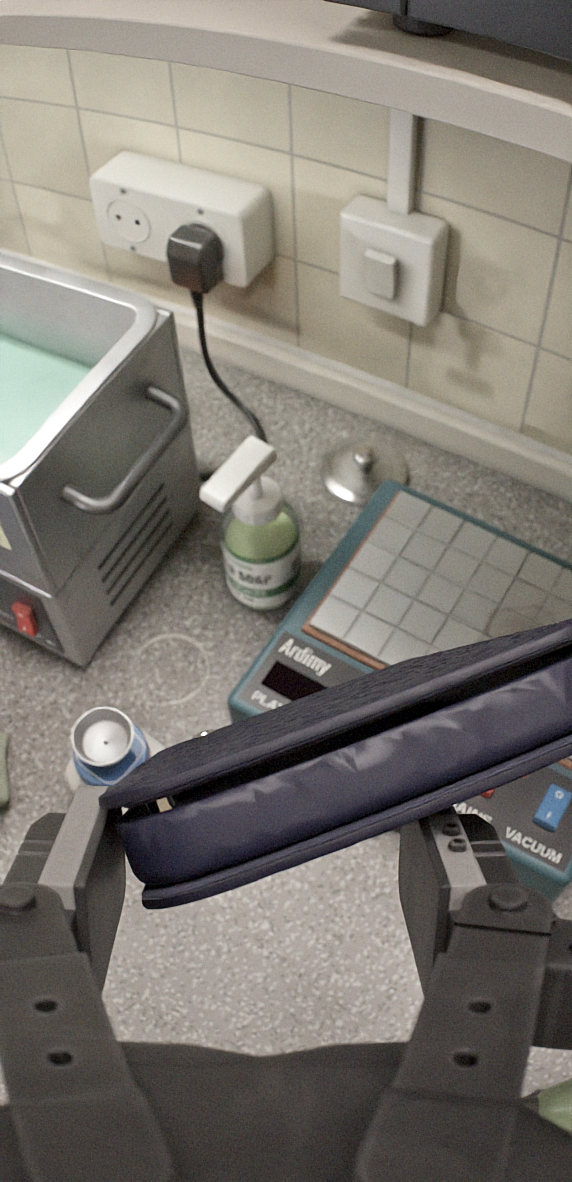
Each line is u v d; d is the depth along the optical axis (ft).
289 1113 0.279
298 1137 0.267
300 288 2.473
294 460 2.599
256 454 1.981
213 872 0.463
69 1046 0.280
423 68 0.883
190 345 2.826
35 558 1.859
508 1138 0.229
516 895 0.399
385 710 0.458
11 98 2.377
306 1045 1.815
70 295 2.001
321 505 2.517
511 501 2.510
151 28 0.988
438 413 2.547
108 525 2.075
